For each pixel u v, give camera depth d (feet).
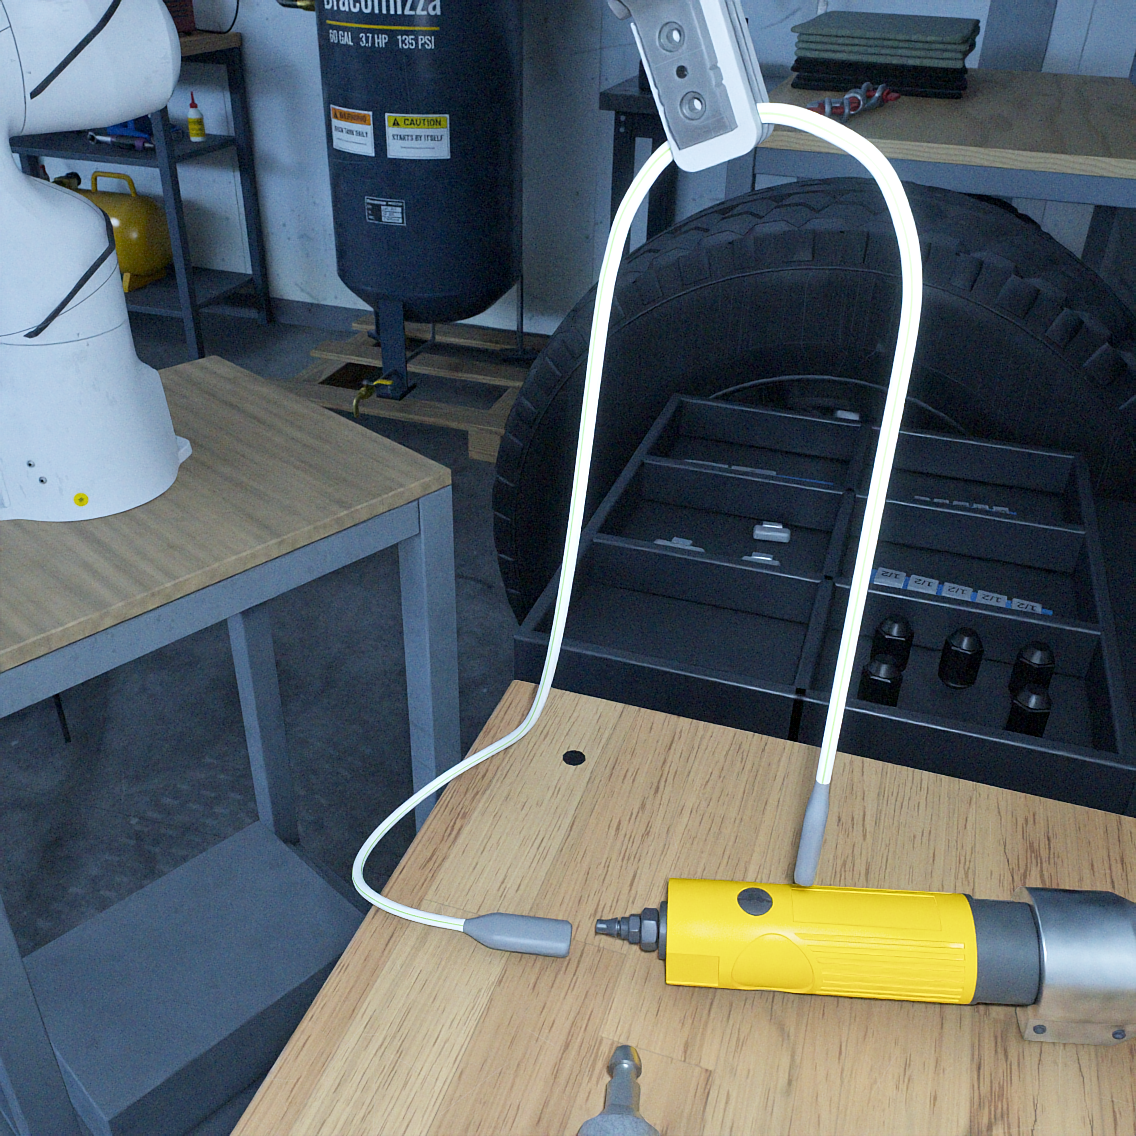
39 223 2.549
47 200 2.575
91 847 5.566
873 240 3.448
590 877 1.593
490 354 11.681
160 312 11.103
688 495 3.100
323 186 11.434
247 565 2.778
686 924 1.363
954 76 6.246
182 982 3.928
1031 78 7.156
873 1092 1.315
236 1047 3.814
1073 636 2.427
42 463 2.813
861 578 1.049
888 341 3.533
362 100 8.628
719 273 3.618
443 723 3.605
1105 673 2.284
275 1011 3.898
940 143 5.103
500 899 1.554
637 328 3.779
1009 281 3.377
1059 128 5.533
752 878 1.599
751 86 0.898
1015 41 8.869
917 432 3.296
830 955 1.337
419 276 9.244
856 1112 1.293
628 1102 1.204
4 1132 3.823
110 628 2.566
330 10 8.463
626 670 2.286
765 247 3.555
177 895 4.266
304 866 4.408
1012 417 3.526
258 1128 1.259
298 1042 1.354
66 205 2.620
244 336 11.972
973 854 1.650
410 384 9.857
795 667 2.486
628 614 2.654
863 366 3.617
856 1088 1.319
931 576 2.838
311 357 11.481
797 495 2.995
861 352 3.581
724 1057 1.350
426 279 9.257
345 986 1.425
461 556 8.100
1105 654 2.333
